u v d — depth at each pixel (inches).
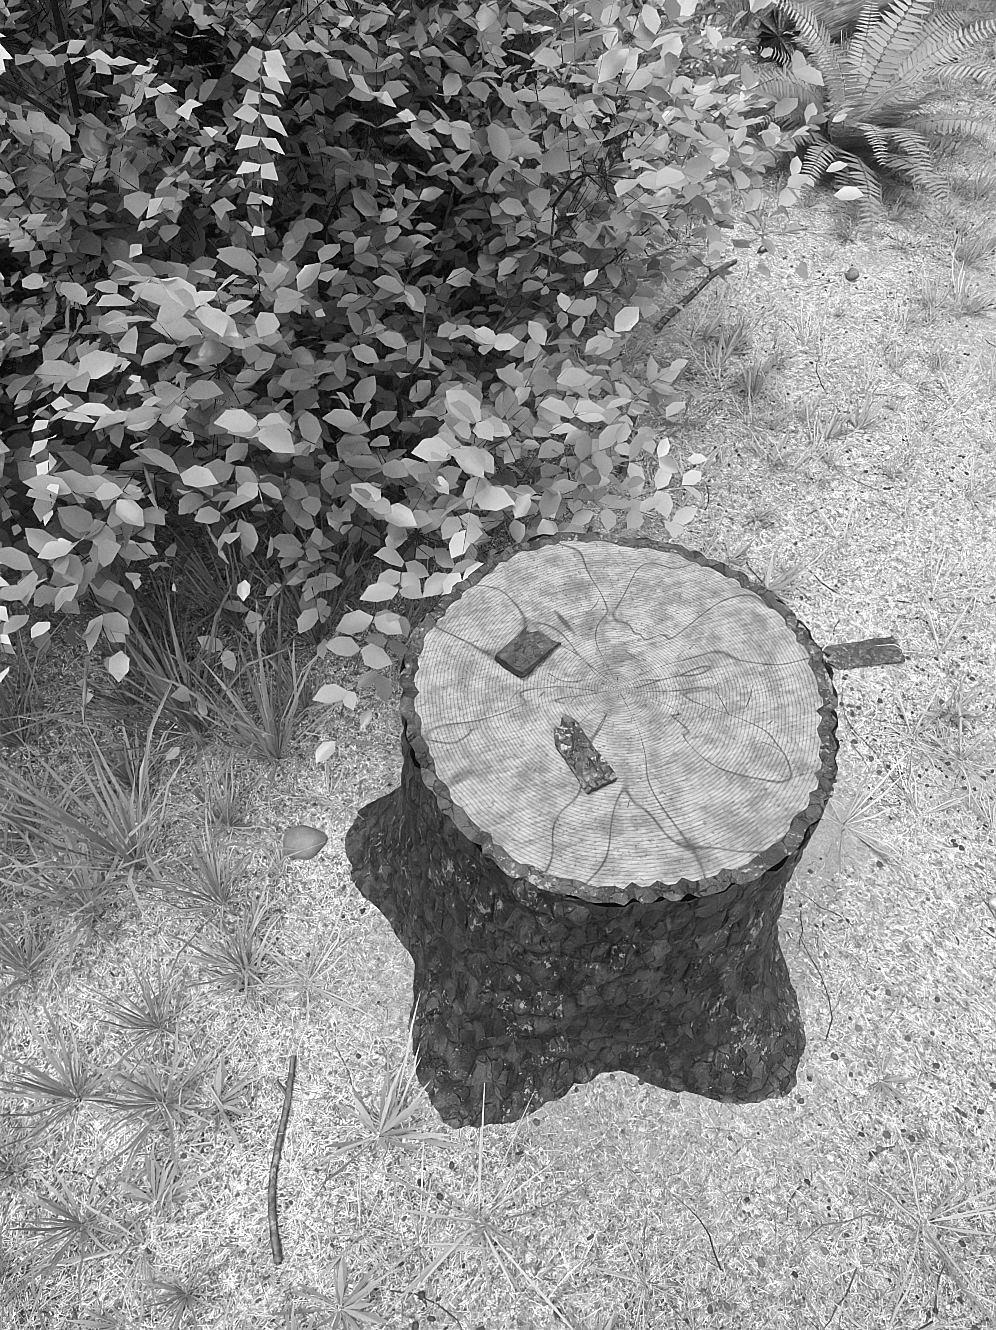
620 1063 61.44
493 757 47.10
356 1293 53.84
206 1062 61.91
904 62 131.81
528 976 52.36
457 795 45.77
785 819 44.98
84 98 76.43
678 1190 57.95
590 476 67.52
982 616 86.27
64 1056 59.60
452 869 50.54
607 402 90.62
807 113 81.31
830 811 73.98
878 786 73.81
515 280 84.49
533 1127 60.08
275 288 62.23
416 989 64.38
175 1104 60.83
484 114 84.87
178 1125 59.76
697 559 55.53
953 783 75.56
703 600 53.55
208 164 62.55
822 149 129.89
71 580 56.88
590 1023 55.42
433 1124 60.19
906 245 124.77
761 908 49.72
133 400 66.15
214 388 54.95
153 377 71.88
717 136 65.86
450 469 77.41
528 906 44.90
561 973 50.86
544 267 85.49
